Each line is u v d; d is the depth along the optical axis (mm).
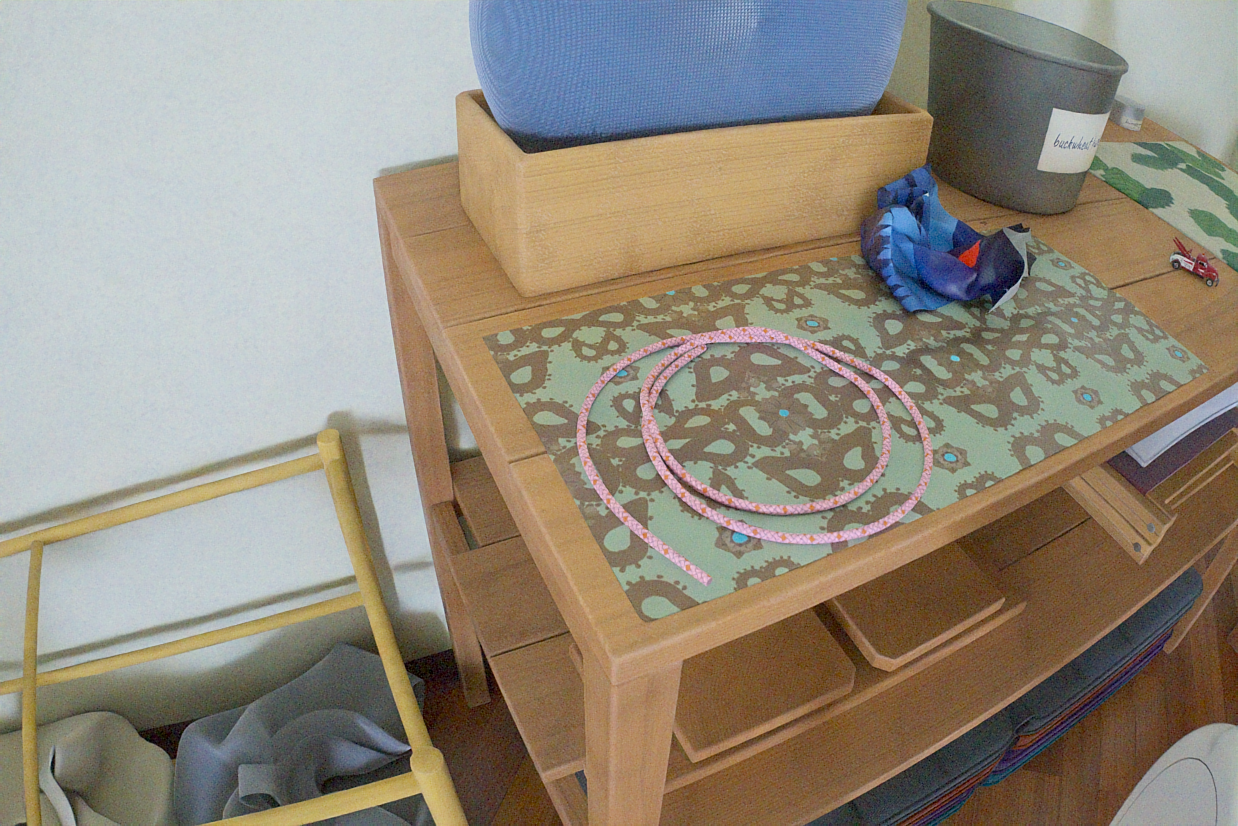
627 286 578
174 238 671
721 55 529
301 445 870
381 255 763
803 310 557
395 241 647
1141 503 839
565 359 504
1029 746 1042
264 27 602
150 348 717
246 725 886
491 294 561
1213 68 1232
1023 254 599
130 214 634
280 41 617
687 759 656
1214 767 209
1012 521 909
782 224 617
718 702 676
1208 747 225
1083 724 1171
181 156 631
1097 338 553
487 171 563
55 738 870
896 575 788
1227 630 1298
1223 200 850
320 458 839
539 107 518
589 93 513
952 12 758
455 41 693
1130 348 548
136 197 629
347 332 819
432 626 1139
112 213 624
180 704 1005
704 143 545
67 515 763
